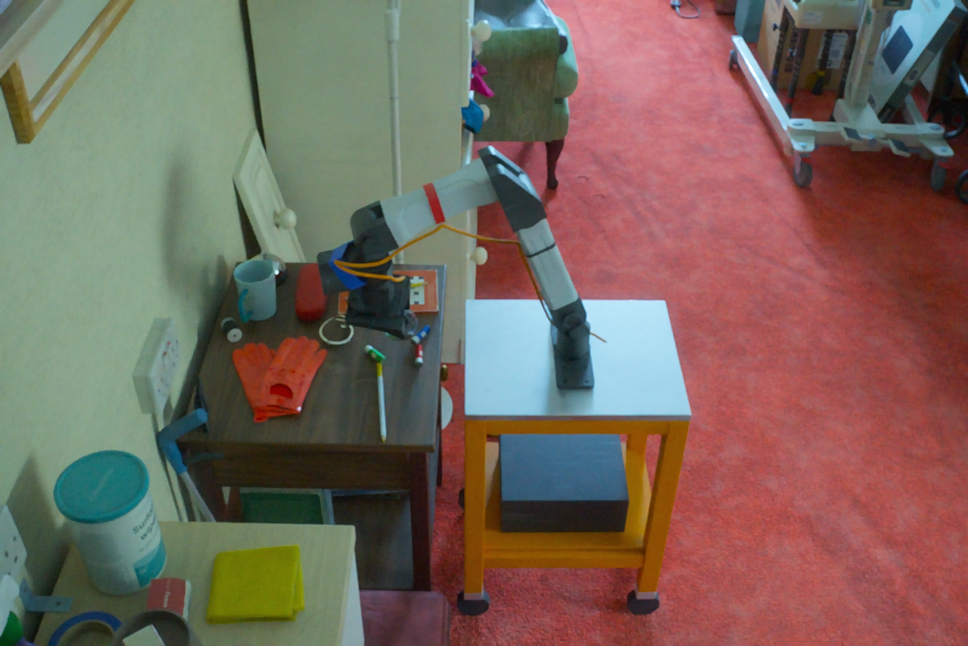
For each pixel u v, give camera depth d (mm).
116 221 1518
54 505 1310
